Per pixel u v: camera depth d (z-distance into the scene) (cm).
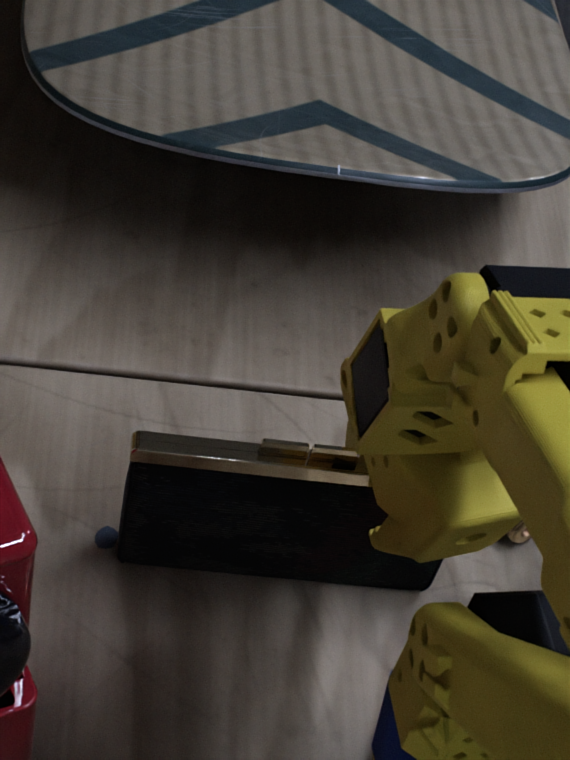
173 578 54.3
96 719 49.7
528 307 35.3
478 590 56.7
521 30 74.6
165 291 64.3
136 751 49.2
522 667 32.4
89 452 57.5
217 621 53.4
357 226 69.6
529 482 32.0
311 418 61.0
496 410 34.0
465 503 42.9
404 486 43.5
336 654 53.5
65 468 56.7
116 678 51.0
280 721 51.1
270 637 53.4
